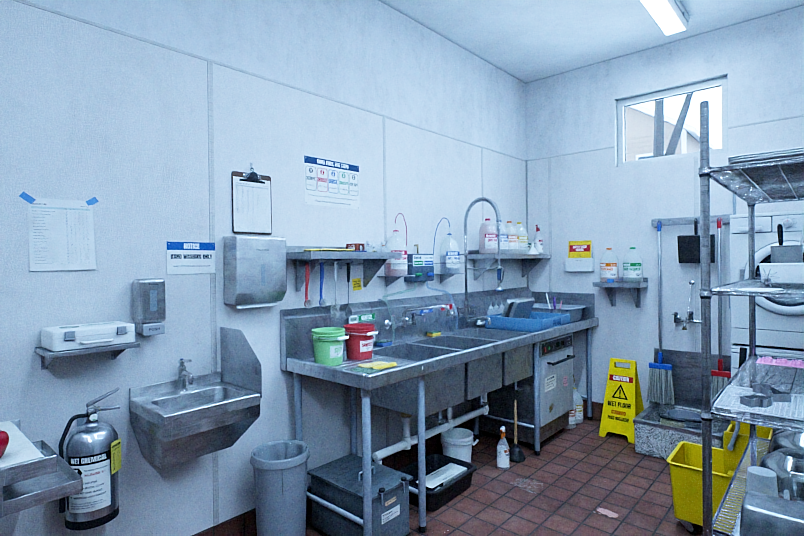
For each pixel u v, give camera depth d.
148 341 2.129
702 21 3.558
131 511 2.074
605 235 4.265
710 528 1.412
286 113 2.675
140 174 2.108
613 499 2.879
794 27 3.383
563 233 4.522
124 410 2.056
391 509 2.417
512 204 4.562
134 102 2.091
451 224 3.829
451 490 2.873
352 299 3.035
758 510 1.406
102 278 1.996
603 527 2.578
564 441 3.814
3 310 1.757
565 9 3.366
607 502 2.844
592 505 2.811
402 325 3.210
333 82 2.928
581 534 2.514
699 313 3.790
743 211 3.592
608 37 3.796
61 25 1.894
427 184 3.604
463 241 3.952
